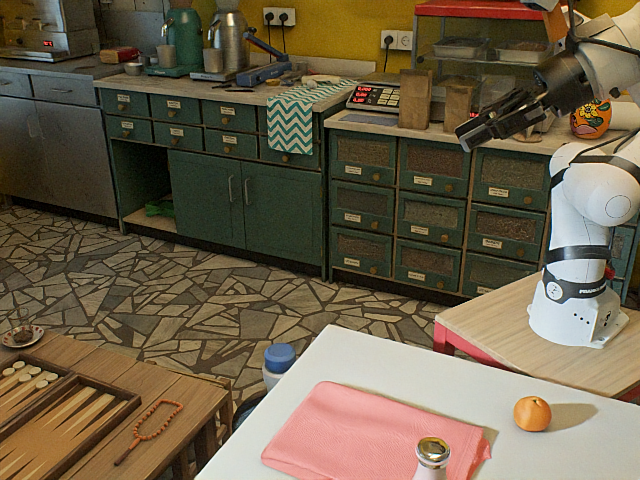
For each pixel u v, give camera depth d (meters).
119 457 1.315
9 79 3.424
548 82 0.781
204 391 1.518
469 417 1.049
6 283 3.029
